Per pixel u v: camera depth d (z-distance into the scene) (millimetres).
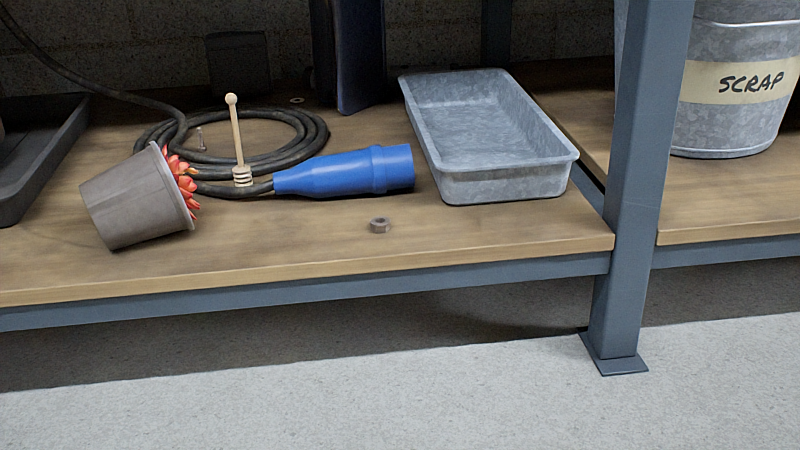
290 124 953
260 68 1043
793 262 902
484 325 815
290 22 1127
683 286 866
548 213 714
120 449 672
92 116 1024
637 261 690
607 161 817
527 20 1167
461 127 916
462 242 672
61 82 1131
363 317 837
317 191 743
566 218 704
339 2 905
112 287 641
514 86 910
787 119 906
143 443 677
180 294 658
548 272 691
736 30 720
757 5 702
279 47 1145
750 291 852
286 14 1120
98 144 928
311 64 1163
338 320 834
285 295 672
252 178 816
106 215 644
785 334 779
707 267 900
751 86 754
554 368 746
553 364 752
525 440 661
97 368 777
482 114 954
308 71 1078
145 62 1131
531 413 691
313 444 667
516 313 832
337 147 886
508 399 709
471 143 869
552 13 1166
